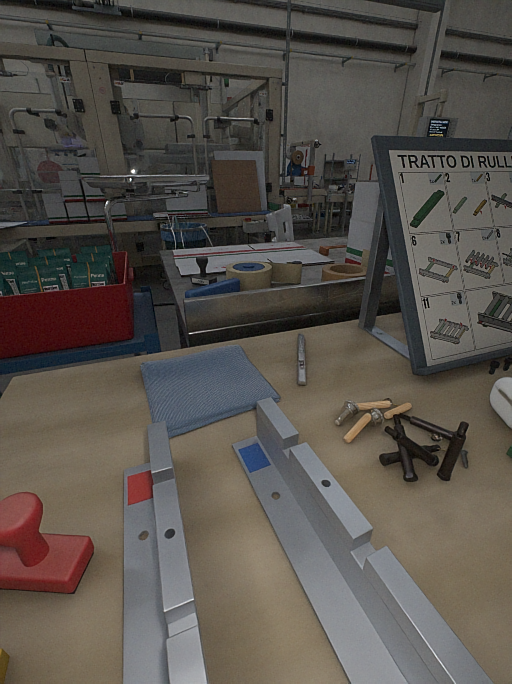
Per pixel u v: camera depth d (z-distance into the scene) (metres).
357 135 8.150
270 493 0.271
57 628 0.194
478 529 0.246
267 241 4.000
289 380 0.424
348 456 0.310
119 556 0.231
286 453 0.269
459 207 0.459
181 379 0.420
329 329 0.560
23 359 0.724
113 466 0.301
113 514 0.259
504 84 8.876
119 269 1.053
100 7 5.508
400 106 8.186
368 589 0.188
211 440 0.330
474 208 0.467
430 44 7.317
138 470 0.292
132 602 0.203
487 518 0.254
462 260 0.454
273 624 0.195
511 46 8.457
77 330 0.747
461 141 0.469
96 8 5.497
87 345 0.774
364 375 0.433
